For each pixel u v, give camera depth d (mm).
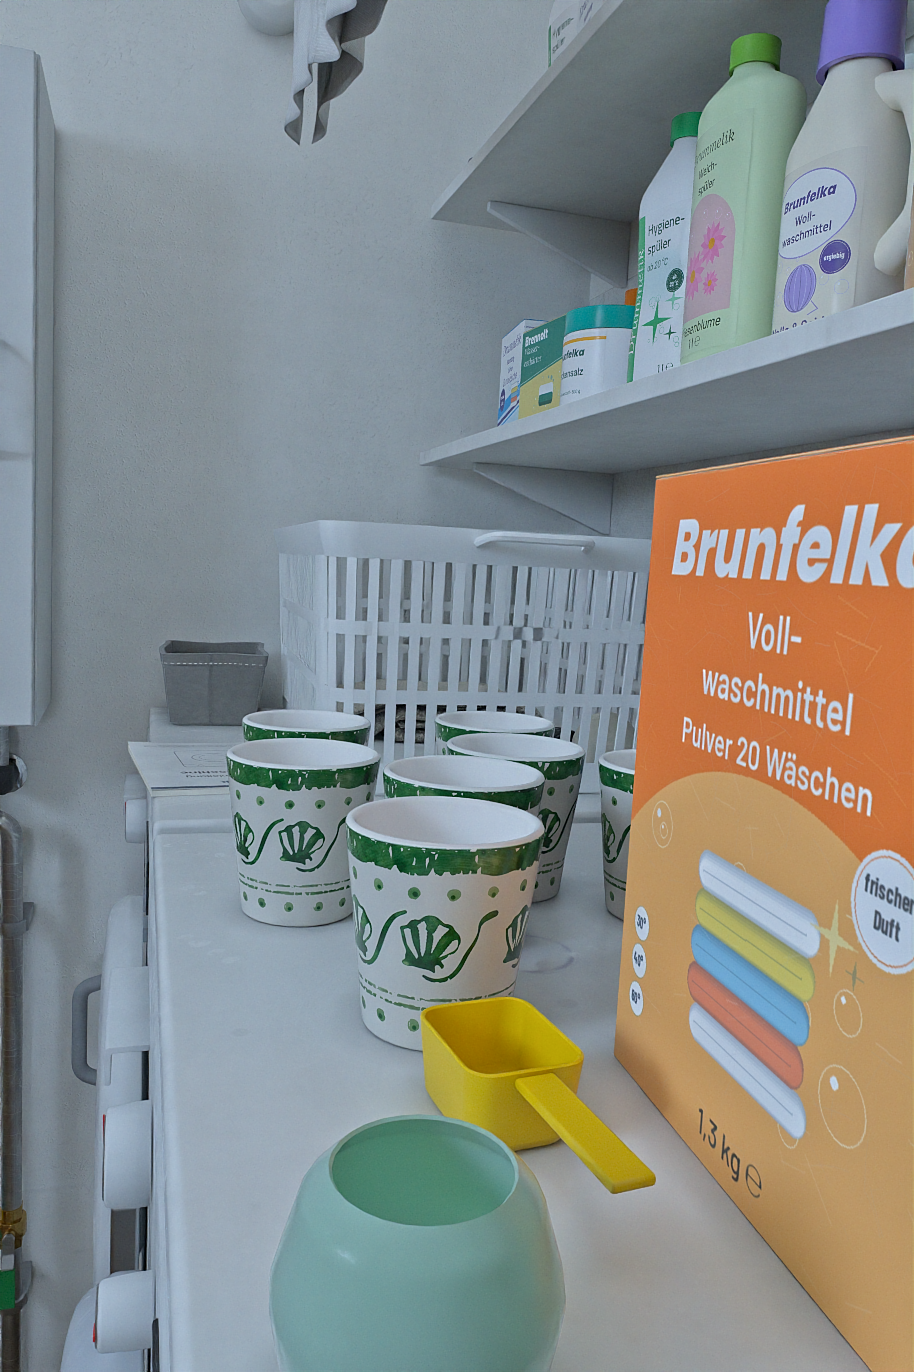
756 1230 335
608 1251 321
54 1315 1464
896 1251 268
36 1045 1410
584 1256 318
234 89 1330
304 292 1386
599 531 1417
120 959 1005
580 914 632
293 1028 460
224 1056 432
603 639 944
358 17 813
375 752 613
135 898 1125
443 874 423
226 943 555
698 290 829
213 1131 376
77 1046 1299
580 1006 499
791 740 320
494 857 427
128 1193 464
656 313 938
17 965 1313
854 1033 287
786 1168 318
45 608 1251
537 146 1140
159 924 584
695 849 380
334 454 1425
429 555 888
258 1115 388
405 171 1404
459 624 907
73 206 1293
